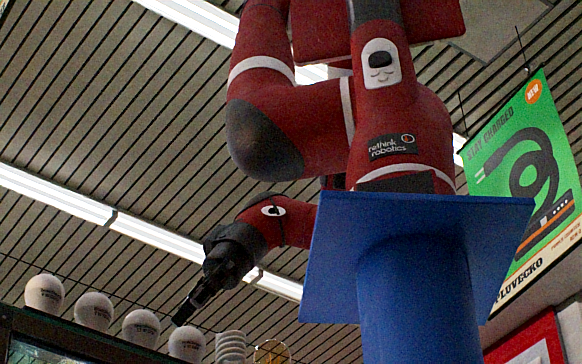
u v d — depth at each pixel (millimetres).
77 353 1389
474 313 1137
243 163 1470
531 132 5691
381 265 1152
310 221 1876
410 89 1346
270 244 1897
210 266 1830
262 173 1468
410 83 1357
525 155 5677
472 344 1089
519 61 6366
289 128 1440
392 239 1165
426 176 1198
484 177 5973
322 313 1276
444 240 1168
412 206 1128
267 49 1604
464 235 1170
